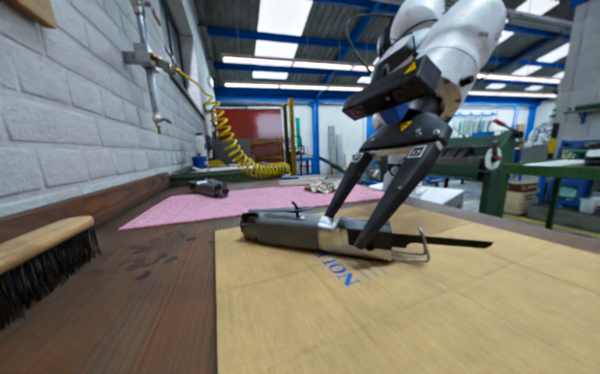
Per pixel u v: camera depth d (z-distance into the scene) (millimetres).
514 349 126
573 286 176
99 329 163
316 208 464
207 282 216
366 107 270
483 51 260
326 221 255
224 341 141
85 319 174
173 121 1176
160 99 982
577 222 2269
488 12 258
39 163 331
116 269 251
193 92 2624
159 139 911
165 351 141
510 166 1241
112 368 132
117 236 359
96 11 528
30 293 193
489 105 9875
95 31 518
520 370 114
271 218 274
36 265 199
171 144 1089
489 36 256
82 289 215
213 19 4213
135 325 165
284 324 153
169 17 2105
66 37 419
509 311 154
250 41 4899
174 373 127
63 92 392
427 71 197
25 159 307
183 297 195
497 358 121
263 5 4175
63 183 370
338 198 288
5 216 259
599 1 2329
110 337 155
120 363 135
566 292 169
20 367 136
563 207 2424
